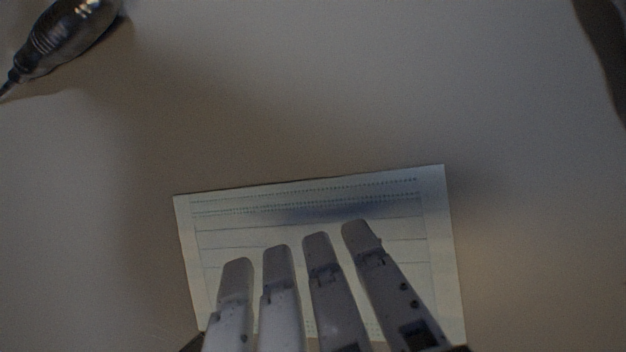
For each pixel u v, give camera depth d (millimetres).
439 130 167
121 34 226
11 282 305
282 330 107
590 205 150
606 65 142
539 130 153
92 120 245
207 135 213
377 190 178
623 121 142
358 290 188
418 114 169
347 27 175
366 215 182
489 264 167
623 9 125
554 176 153
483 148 161
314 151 190
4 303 313
